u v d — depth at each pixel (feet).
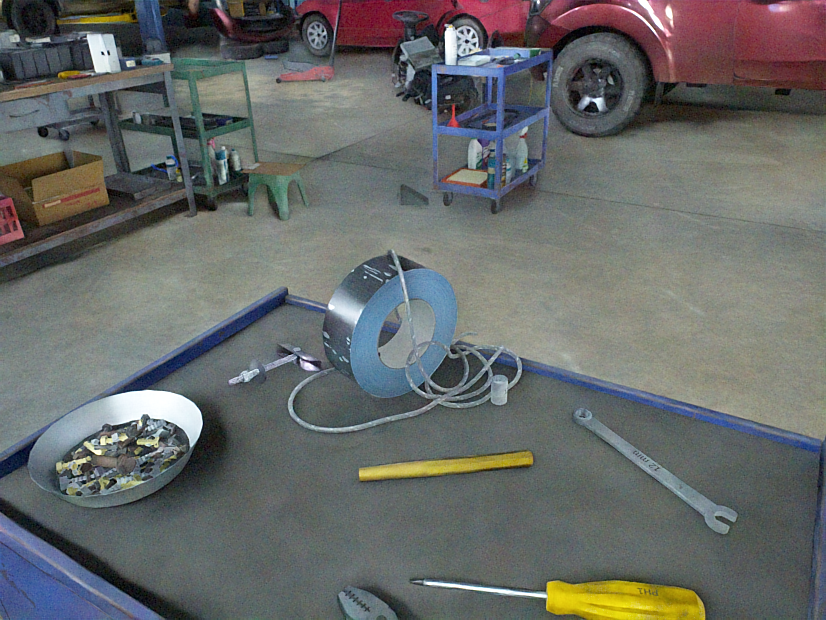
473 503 1.876
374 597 1.569
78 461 1.977
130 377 2.389
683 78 15.700
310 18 32.884
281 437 2.161
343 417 2.246
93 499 1.788
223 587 1.647
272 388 2.411
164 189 12.421
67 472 1.930
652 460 1.986
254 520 1.842
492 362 2.474
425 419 2.224
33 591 1.841
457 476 1.975
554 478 1.956
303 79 26.629
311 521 1.833
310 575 1.672
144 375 2.415
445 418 2.226
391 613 1.526
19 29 31.800
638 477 1.950
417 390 2.270
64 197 11.091
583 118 17.175
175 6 41.031
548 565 1.679
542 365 2.442
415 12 22.314
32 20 32.348
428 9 28.872
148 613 1.515
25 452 2.074
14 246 10.107
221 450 2.111
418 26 29.594
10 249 10.001
